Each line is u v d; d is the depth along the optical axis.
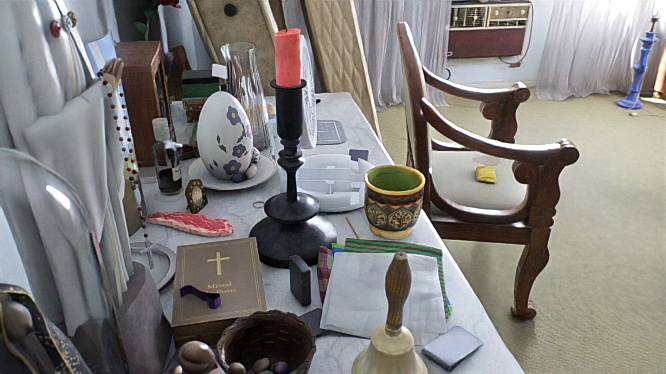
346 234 0.814
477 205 1.701
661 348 1.701
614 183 2.668
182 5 2.833
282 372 0.558
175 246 0.783
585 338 1.737
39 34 0.395
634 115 3.461
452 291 0.699
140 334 0.544
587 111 3.546
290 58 0.646
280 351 0.589
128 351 0.531
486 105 1.986
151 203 0.890
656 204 2.490
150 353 0.559
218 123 0.887
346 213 0.867
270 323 0.584
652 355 1.675
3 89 0.388
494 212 1.657
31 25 0.390
